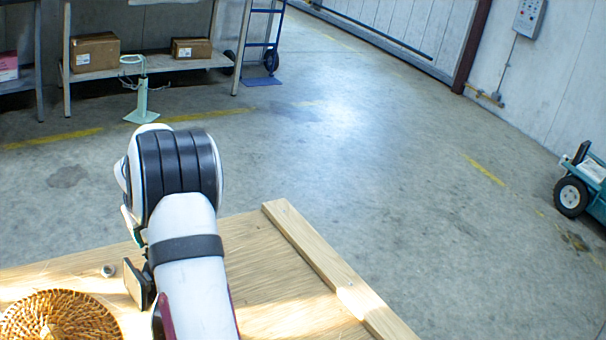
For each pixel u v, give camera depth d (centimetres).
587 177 276.1
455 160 327.7
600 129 346.6
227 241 96.3
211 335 26.2
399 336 79.7
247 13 305.7
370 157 301.4
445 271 213.7
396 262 213.3
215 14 349.4
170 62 314.8
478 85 464.5
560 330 185.7
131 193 28.8
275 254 96.0
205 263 27.8
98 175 221.9
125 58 308.1
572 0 339.2
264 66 416.9
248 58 406.5
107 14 300.0
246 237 98.7
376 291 193.5
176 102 314.6
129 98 306.5
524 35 387.8
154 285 75.2
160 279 27.4
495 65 439.5
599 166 303.3
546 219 280.7
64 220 186.5
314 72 430.3
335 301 87.4
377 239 226.2
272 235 101.2
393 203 258.3
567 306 202.7
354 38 598.1
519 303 200.5
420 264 215.2
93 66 275.1
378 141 325.6
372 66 493.7
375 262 210.5
